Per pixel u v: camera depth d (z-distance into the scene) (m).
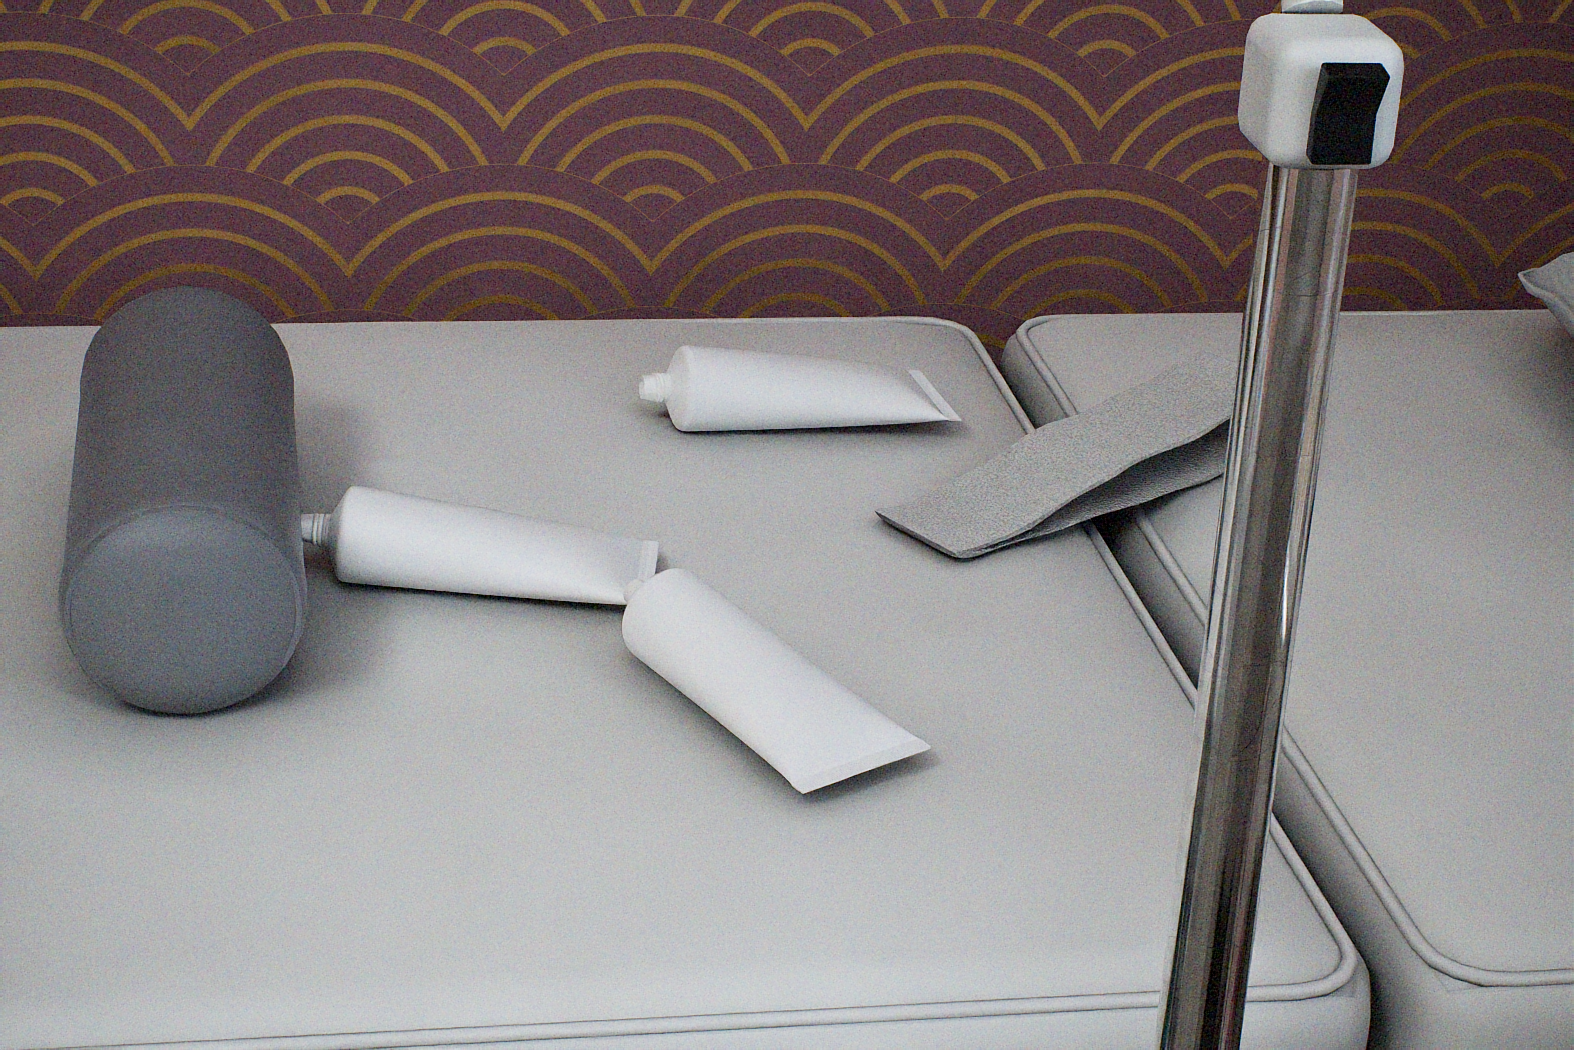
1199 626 1.302
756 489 1.371
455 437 1.400
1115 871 1.088
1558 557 1.340
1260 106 0.671
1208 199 1.668
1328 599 1.301
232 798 1.102
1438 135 1.676
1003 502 1.345
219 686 1.138
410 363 1.479
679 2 1.570
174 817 1.089
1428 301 1.717
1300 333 0.689
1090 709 1.200
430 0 1.548
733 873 1.067
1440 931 1.076
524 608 1.249
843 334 1.564
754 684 1.140
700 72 1.588
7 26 1.516
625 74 1.582
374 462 1.371
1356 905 1.112
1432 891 1.096
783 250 1.638
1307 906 1.086
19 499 1.324
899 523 1.329
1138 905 1.069
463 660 1.207
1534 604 1.298
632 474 1.377
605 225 1.614
